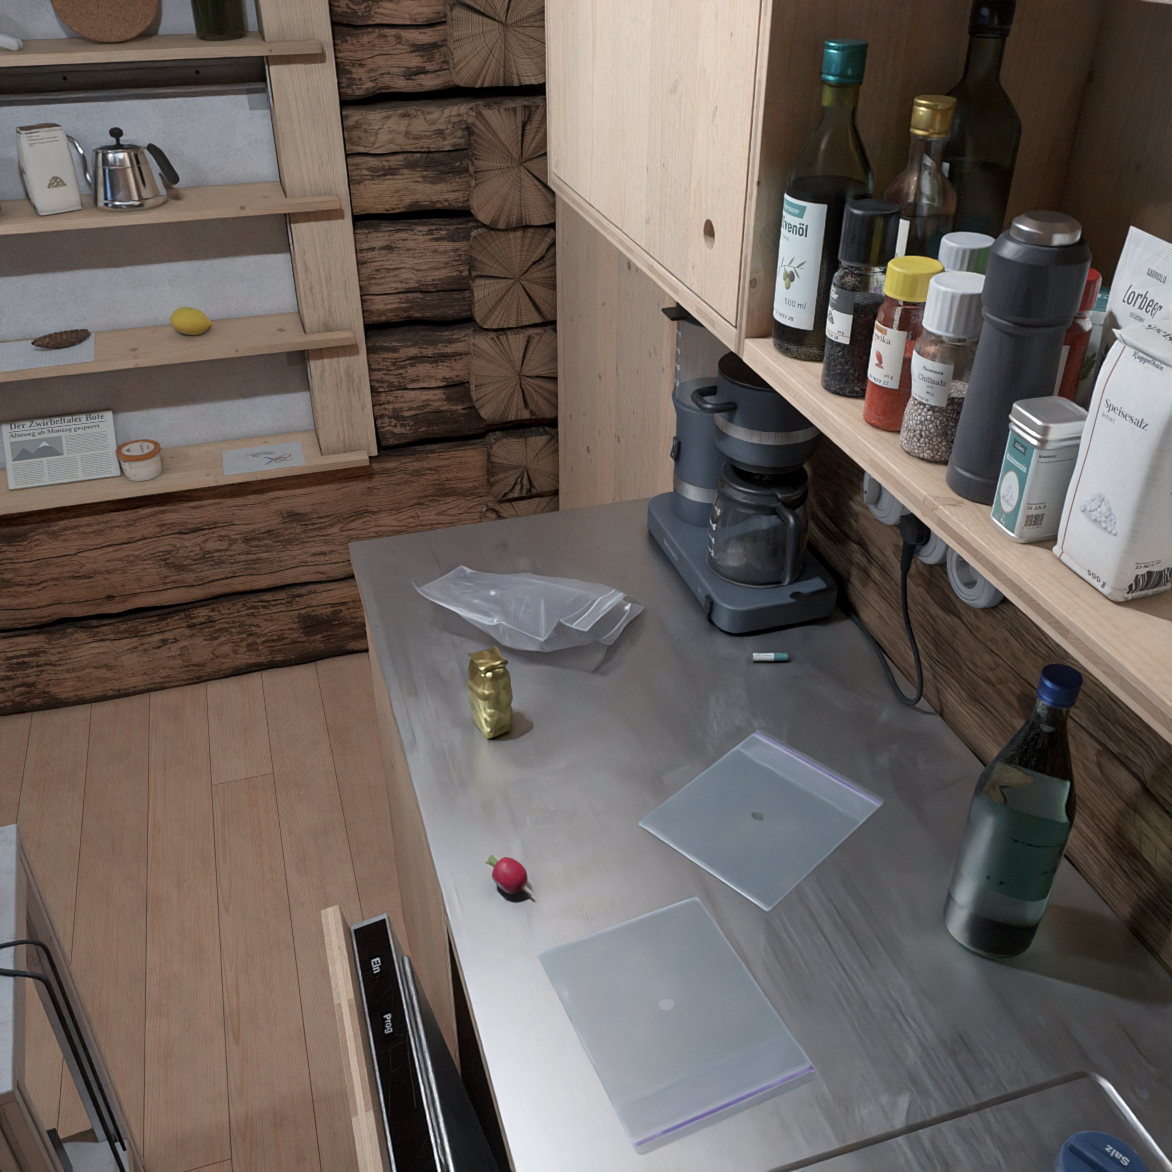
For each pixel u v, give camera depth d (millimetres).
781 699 1358
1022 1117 917
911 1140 901
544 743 1290
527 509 2871
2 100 2189
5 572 2545
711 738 1298
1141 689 577
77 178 2188
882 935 1065
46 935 1457
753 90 878
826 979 1024
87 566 2590
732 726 1316
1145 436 584
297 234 2349
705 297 1033
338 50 2232
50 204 2173
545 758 1269
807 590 1472
